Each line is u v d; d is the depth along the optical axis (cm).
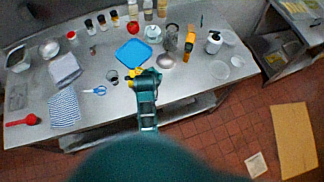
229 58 94.5
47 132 75.2
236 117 170.9
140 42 97.9
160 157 9.9
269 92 183.4
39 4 77.4
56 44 97.8
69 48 97.9
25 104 81.5
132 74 79.7
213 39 86.2
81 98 83.5
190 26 101.1
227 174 11.5
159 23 105.9
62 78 80.8
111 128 141.5
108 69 90.9
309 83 189.4
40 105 81.4
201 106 150.3
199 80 88.1
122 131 140.6
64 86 86.5
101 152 10.6
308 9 123.6
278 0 126.6
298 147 151.9
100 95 83.7
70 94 84.0
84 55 95.2
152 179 8.2
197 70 90.7
